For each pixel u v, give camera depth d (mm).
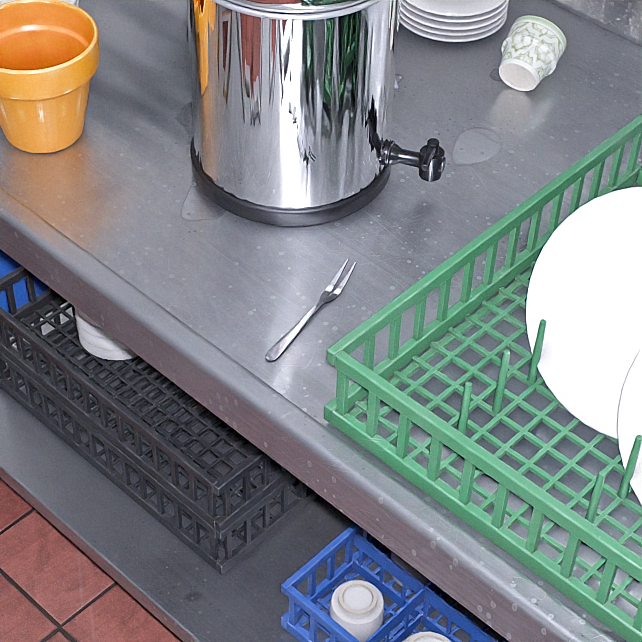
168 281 1406
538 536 1135
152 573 1871
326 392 1304
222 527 1792
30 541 2231
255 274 1416
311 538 1918
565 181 1381
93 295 1386
